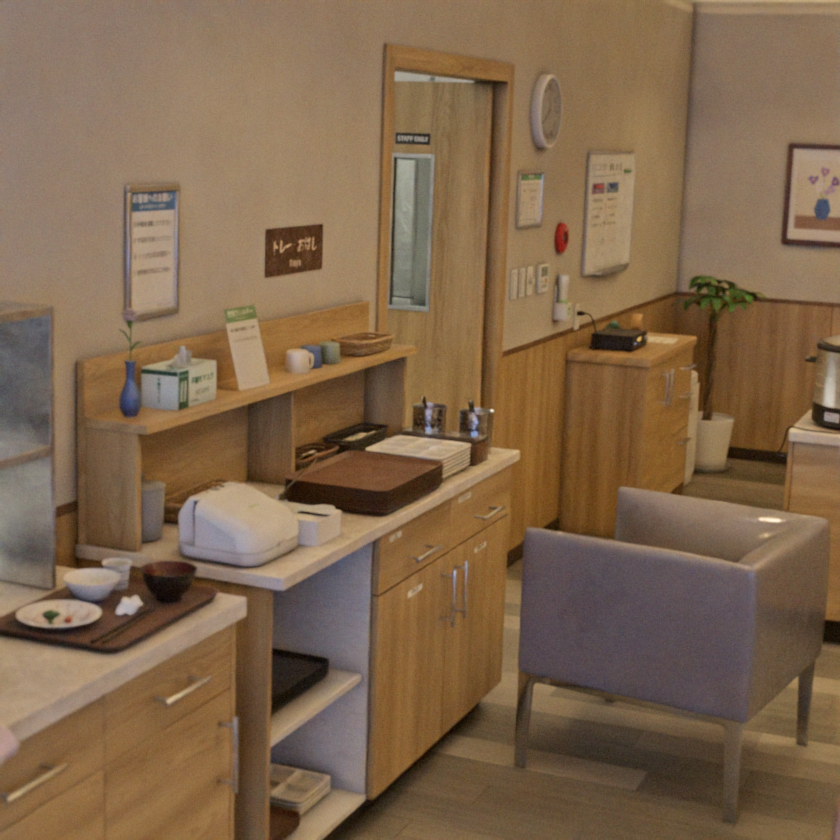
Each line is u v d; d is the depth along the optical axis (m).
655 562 4.172
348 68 4.662
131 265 3.659
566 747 4.668
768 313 8.817
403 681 4.155
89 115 3.458
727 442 8.642
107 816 2.847
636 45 7.654
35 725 2.563
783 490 8.239
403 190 8.695
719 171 8.798
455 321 6.147
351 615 3.962
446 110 6.022
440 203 6.093
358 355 4.605
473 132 5.993
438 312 6.169
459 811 4.201
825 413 5.622
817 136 8.557
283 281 4.413
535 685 5.189
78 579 3.158
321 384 4.657
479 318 6.107
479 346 6.129
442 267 6.132
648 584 4.191
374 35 4.809
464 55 5.528
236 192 4.110
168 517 3.788
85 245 3.497
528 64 6.180
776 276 8.767
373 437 4.746
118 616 3.044
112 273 3.609
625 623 4.242
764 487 8.296
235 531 3.421
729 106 8.718
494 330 6.134
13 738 2.470
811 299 8.711
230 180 4.074
